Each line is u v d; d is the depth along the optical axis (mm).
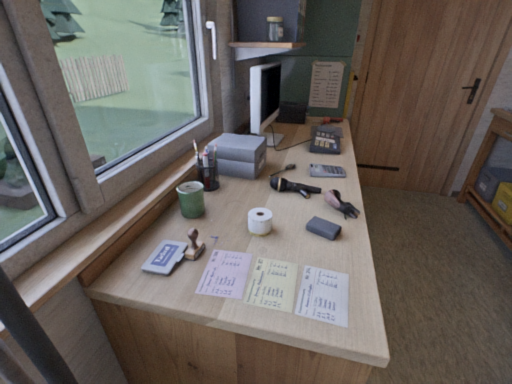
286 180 983
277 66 1409
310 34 1800
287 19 1245
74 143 593
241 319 540
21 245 541
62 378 304
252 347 570
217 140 1112
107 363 745
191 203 812
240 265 669
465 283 1812
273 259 689
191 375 701
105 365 738
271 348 555
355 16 1696
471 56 2236
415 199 2778
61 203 606
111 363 762
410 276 1862
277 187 978
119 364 777
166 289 604
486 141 2398
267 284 617
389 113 2592
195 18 1073
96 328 686
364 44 2369
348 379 544
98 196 679
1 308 246
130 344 698
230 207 903
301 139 1537
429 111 2504
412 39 2274
